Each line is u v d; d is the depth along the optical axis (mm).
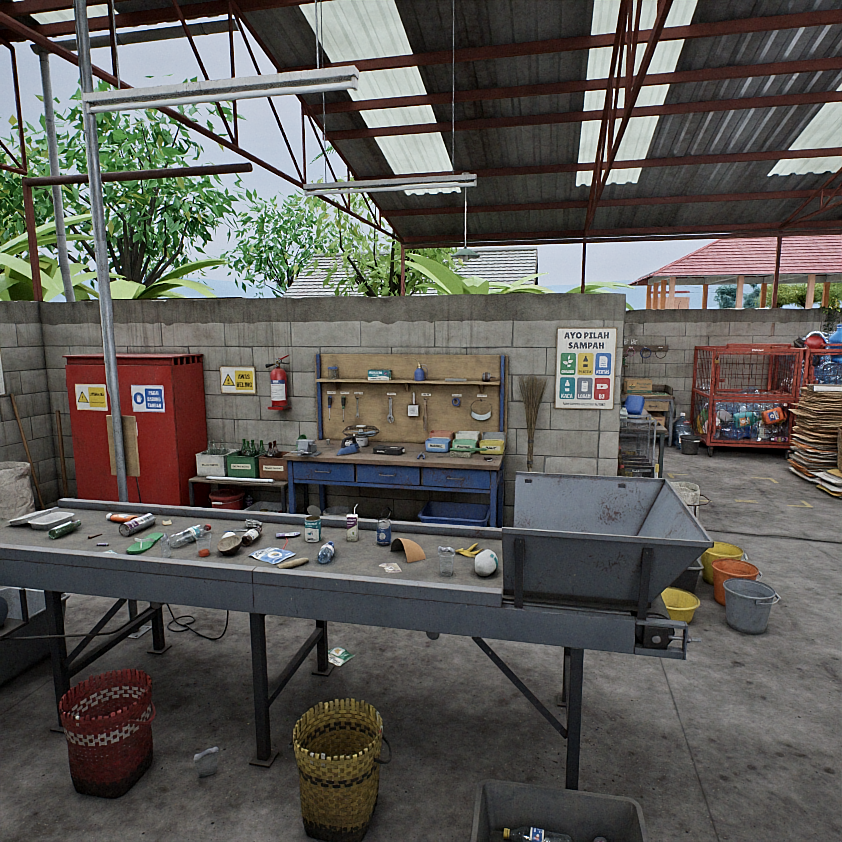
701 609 3756
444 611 2171
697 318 8963
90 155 3071
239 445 5202
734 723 2681
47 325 5440
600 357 4419
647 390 8841
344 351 4859
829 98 5509
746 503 5979
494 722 2695
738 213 8409
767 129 6200
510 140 6625
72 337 5401
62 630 2616
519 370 4576
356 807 2031
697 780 2347
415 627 2206
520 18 4720
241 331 5031
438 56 5151
